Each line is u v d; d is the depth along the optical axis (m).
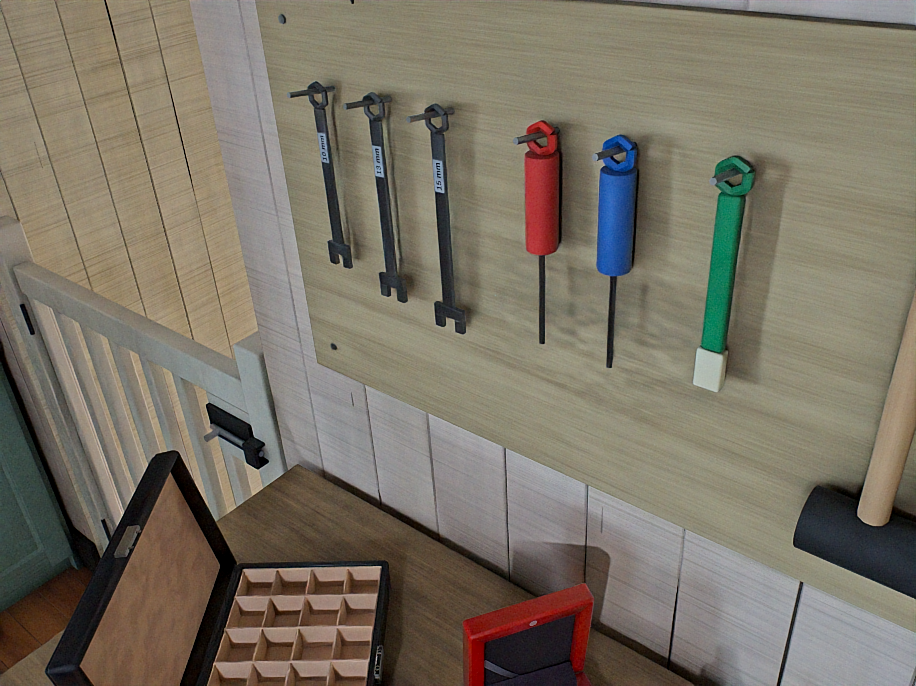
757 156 0.597
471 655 0.795
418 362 0.950
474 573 1.039
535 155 0.684
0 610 2.150
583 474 0.860
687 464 0.767
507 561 1.050
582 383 0.804
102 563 0.793
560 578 0.995
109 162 1.898
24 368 1.906
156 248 2.058
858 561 0.626
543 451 0.884
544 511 0.958
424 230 0.847
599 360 0.777
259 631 0.941
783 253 0.618
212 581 0.985
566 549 0.964
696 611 0.874
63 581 2.231
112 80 1.847
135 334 1.479
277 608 0.986
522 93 0.699
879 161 0.548
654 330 0.723
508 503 0.993
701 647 0.894
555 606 0.801
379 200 0.833
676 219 0.661
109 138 1.881
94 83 1.818
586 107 0.667
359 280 0.951
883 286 0.582
